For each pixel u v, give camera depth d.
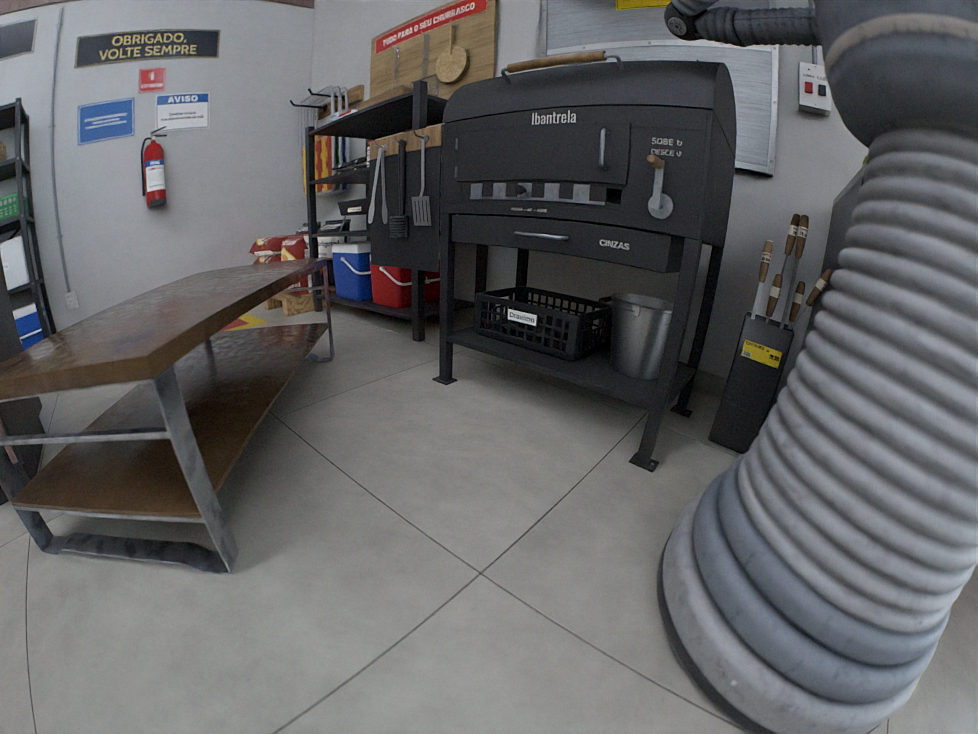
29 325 1.397
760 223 1.074
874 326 0.279
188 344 0.529
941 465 0.215
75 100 1.134
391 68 1.774
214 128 2.002
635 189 0.741
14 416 0.718
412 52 1.633
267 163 2.451
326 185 2.376
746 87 0.836
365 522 0.807
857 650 0.288
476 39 1.381
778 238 1.049
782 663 0.356
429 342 1.859
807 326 1.078
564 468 0.998
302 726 0.433
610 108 0.680
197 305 0.694
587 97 0.701
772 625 0.379
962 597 0.454
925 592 0.244
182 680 0.452
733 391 1.030
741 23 0.368
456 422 1.189
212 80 1.777
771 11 0.302
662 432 1.178
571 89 0.717
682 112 0.585
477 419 1.209
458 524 0.814
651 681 0.503
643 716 0.453
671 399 0.978
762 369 0.942
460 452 1.049
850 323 0.327
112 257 1.887
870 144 0.272
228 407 0.895
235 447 0.741
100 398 1.317
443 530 0.797
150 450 0.714
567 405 1.315
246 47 1.790
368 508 0.845
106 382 0.426
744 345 0.957
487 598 0.654
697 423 1.243
